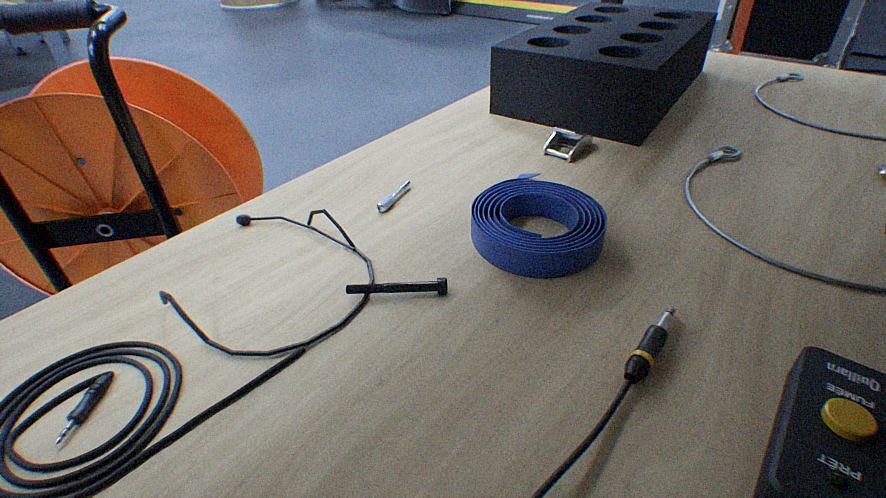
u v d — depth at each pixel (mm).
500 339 327
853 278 365
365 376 305
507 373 303
